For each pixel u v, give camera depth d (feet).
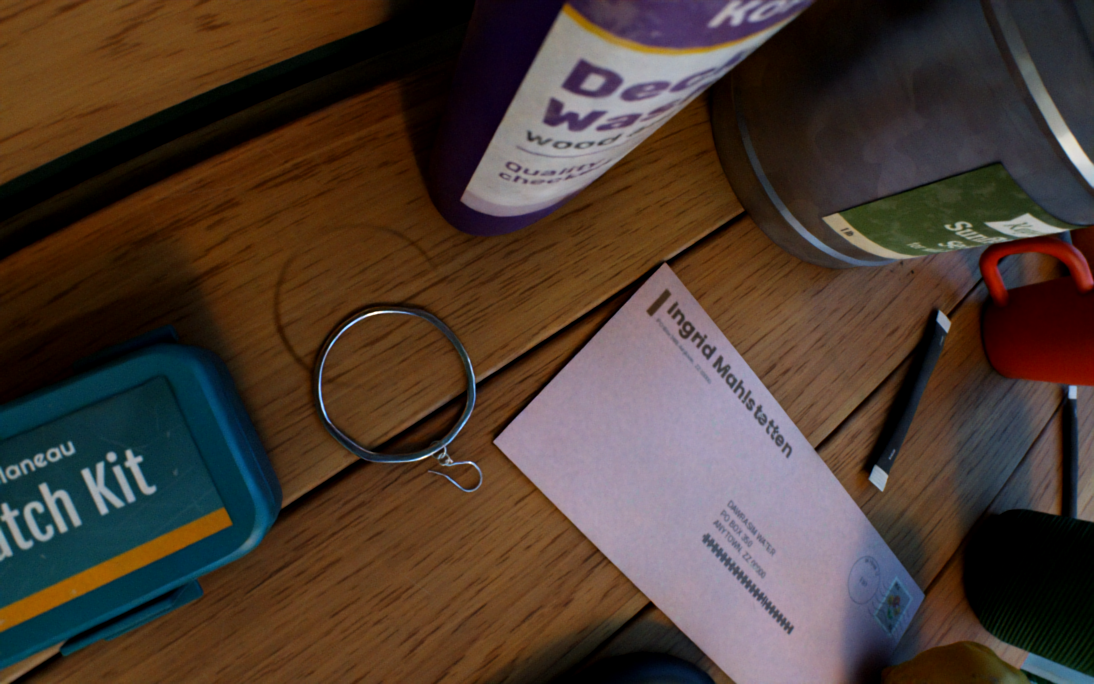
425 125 0.626
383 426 0.585
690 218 0.745
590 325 0.680
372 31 0.835
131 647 0.483
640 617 0.676
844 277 0.840
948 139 0.482
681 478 0.698
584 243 0.686
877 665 0.804
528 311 0.653
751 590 0.724
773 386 0.773
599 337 0.677
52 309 0.483
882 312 0.866
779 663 0.733
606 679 0.606
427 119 0.628
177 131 0.771
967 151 0.476
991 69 0.414
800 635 0.749
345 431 0.571
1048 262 1.072
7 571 0.378
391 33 0.868
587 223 0.689
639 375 0.689
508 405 0.635
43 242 0.484
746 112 0.693
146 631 0.489
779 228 0.754
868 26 0.500
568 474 0.646
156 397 0.429
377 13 0.582
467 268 0.631
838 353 0.823
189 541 0.428
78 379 0.411
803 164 0.641
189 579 0.429
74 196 0.575
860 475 0.822
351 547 0.564
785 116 0.632
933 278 0.921
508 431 0.628
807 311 0.807
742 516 0.727
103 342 0.498
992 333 0.935
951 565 0.890
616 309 0.694
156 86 0.482
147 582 0.416
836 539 0.784
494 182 0.451
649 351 0.697
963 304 0.950
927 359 0.870
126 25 0.394
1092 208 0.458
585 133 0.349
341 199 0.588
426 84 0.630
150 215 0.520
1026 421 0.999
